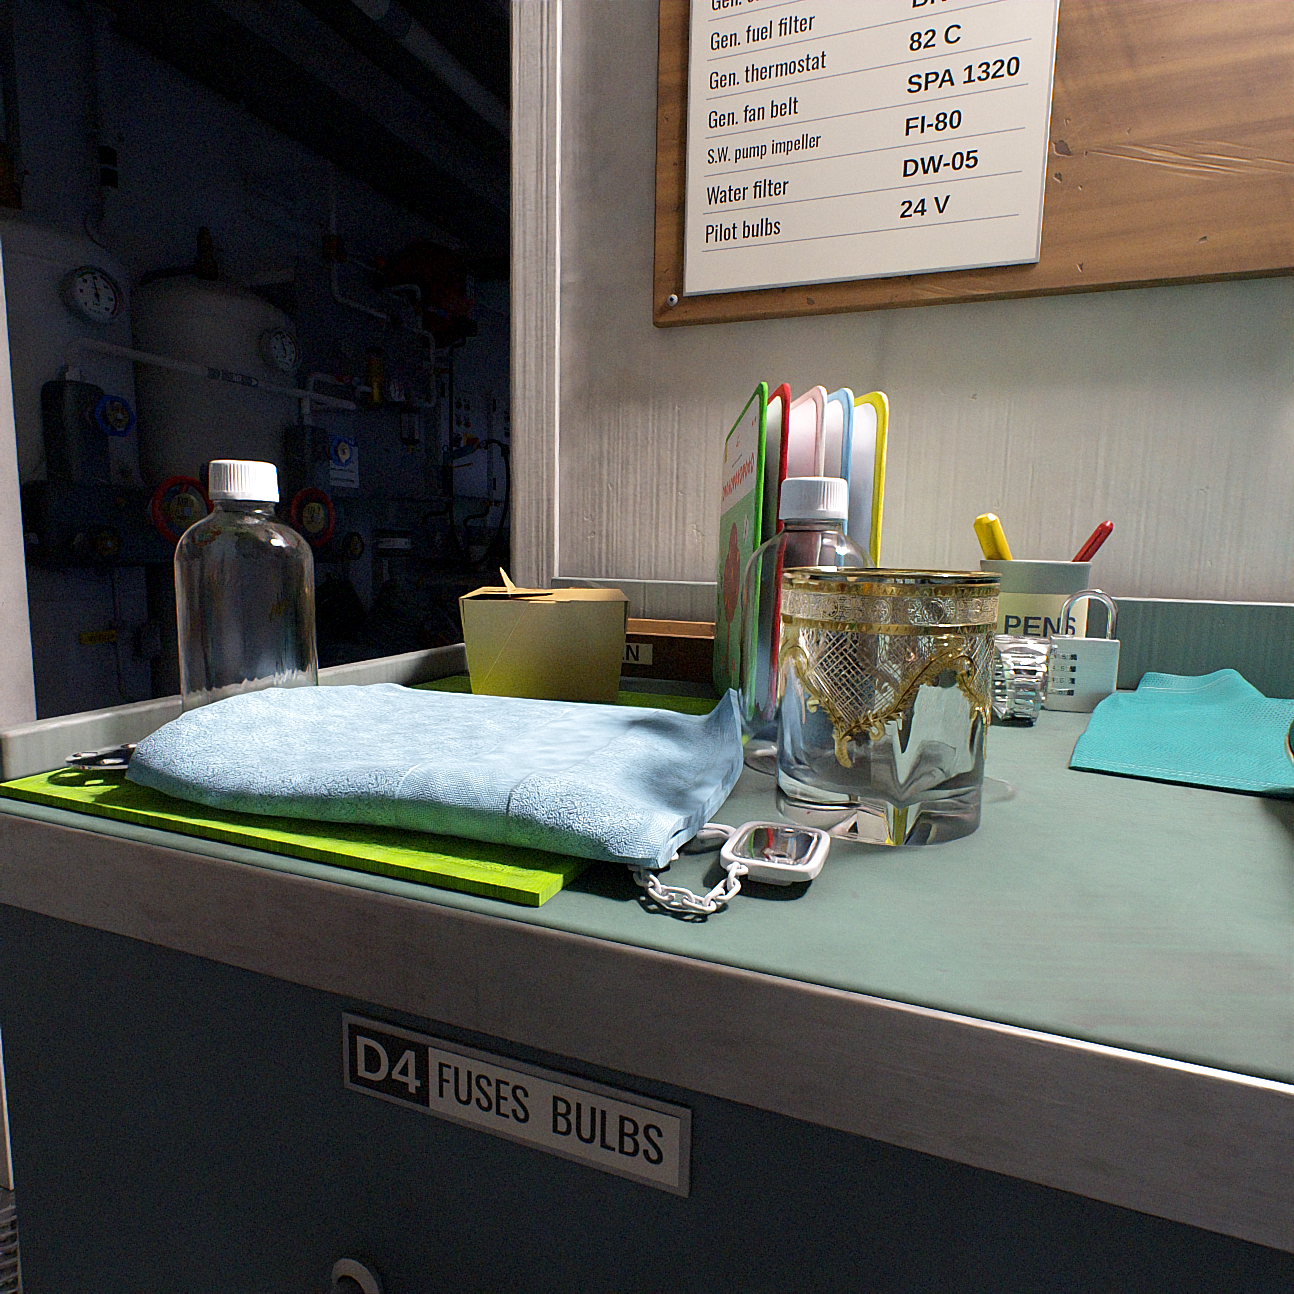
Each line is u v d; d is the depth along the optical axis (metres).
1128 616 0.624
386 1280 0.268
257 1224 0.288
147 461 1.917
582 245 0.780
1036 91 0.616
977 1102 0.186
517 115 0.781
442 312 2.723
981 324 0.663
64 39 1.964
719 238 0.714
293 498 2.002
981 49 0.626
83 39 2.004
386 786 0.275
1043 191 0.622
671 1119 0.220
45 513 1.462
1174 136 0.590
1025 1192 0.190
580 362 0.794
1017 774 0.387
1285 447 0.599
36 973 0.319
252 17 1.839
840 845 0.290
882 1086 0.193
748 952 0.213
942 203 0.648
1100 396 0.638
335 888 0.250
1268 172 0.572
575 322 0.791
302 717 0.360
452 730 0.365
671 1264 0.227
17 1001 0.326
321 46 2.020
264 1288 0.290
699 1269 0.224
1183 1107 0.170
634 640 0.644
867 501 0.445
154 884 0.279
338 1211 0.273
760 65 0.686
